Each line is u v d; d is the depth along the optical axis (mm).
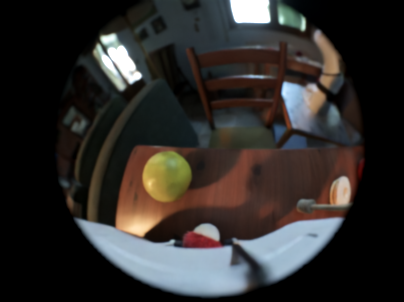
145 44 781
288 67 527
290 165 115
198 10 425
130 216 125
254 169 130
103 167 176
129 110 288
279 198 98
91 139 207
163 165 97
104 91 1451
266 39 638
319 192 73
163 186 87
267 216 91
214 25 620
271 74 995
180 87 1328
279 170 118
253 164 134
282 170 116
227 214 107
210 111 459
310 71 434
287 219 77
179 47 919
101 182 156
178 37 775
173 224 111
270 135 456
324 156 95
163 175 91
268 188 111
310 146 700
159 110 414
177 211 123
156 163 98
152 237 99
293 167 112
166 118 469
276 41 606
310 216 62
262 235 77
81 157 156
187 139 707
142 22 421
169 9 359
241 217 100
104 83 1249
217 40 813
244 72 1185
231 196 120
